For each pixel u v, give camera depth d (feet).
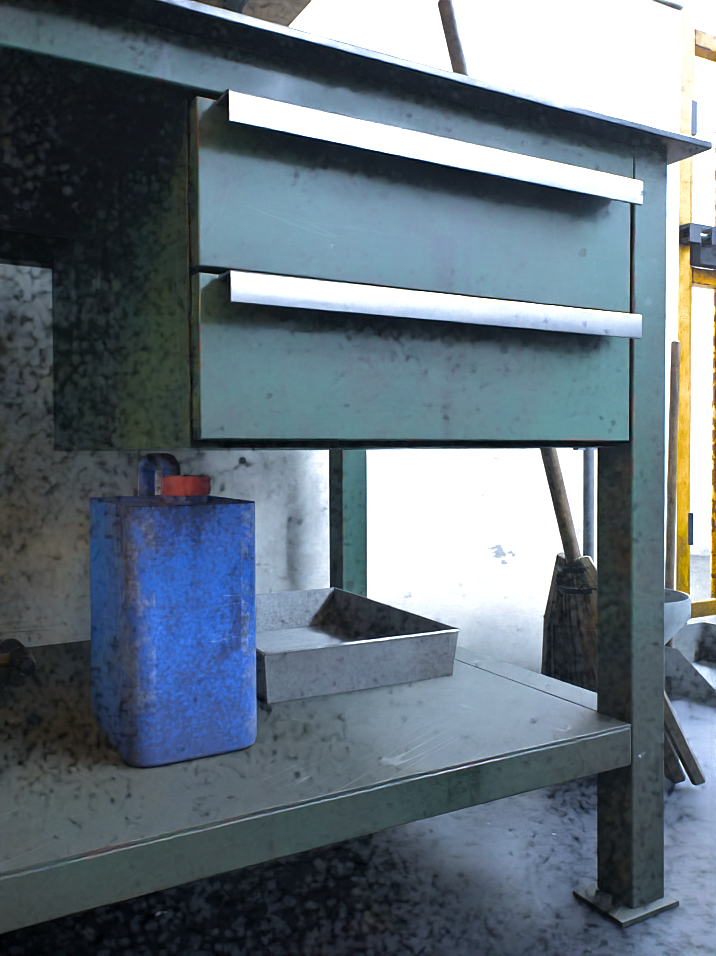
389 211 2.287
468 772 2.459
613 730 2.752
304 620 4.340
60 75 1.939
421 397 2.351
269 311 2.117
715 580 7.005
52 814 2.118
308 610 4.355
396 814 2.337
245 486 4.718
